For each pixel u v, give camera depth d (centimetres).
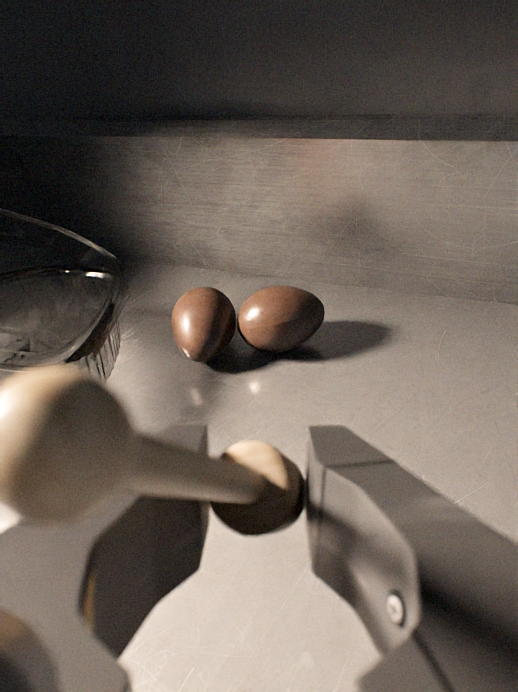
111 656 6.0
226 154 53.7
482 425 39.4
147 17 51.6
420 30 43.4
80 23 54.7
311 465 11.5
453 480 35.9
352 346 48.6
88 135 59.2
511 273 49.3
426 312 51.5
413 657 5.9
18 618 5.0
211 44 50.7
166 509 10.3
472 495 34.8
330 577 10.8
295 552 33.0
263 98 51.8
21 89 62.5
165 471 5.7
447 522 8.5
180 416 43.9
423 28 43.2
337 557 10.5
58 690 5.2
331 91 48.9
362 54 46.1
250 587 31.6
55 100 61.5
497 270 49.6
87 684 5.6
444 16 42.2
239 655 28.6
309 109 50.6
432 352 46.7
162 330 54.2
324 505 10.7
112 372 49.6
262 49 49.1
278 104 51.5
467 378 43.6
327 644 28.6
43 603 6.8
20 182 67.5
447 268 51.5
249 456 11.8
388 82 46.6
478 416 40.2
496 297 51.2
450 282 52.2
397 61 45.3
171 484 6.1
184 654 29.0
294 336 46.0
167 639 29.7
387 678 5.6
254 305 46.0
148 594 10.0
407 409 41.6
